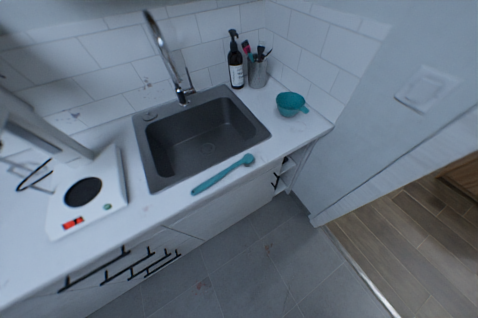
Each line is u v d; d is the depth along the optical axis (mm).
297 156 957
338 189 830
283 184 1318
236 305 1027
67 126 639
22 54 459
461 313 980
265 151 590
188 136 848
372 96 492
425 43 352
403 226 1266
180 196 499
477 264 1116
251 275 1113
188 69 721
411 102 411
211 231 988
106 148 574
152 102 743
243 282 1092
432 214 1312
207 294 1061
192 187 516
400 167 499
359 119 561
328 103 637
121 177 520
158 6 536
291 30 635
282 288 1069
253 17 707
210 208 702
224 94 795
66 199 462
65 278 470
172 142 822
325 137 744
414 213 1321
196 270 1138
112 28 513
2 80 474
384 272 1104
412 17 351
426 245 1189
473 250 1164
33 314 552
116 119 713
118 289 851
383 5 382
